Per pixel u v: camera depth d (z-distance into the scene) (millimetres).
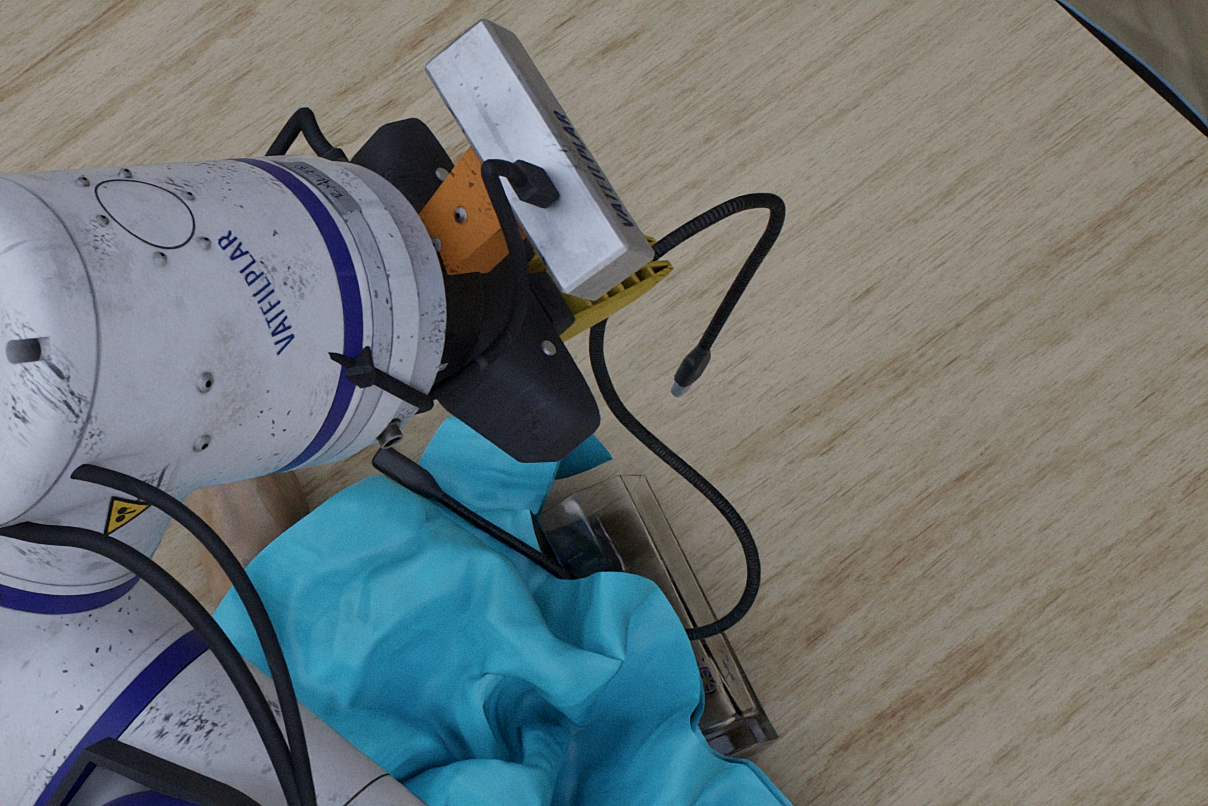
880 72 1197
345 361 665
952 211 1168
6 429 599
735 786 1030
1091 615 1091
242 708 677
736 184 1175
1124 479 1115
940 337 1143
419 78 1200
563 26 1210
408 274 682
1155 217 1165
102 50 1208
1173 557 1101
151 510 654
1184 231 1162
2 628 667
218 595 1062
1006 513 1110
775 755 1068
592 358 884
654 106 1192
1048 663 1083
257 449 663
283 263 649
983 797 1060
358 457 1123
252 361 639
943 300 1150
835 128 1186
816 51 1202
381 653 1026
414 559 1013
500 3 1215
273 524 1055
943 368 1137
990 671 1082
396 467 1086
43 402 593
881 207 1169
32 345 600
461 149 1184
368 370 667
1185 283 1152
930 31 1206
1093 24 1204
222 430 643
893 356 1140
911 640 1087
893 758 1067
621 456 1122
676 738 991
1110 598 1094
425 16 1213
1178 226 1163
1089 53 1199
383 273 675
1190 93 1181
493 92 697
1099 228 1164
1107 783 1062
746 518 1110
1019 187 1172
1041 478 1116
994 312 1148
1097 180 1173
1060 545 1104
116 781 661
